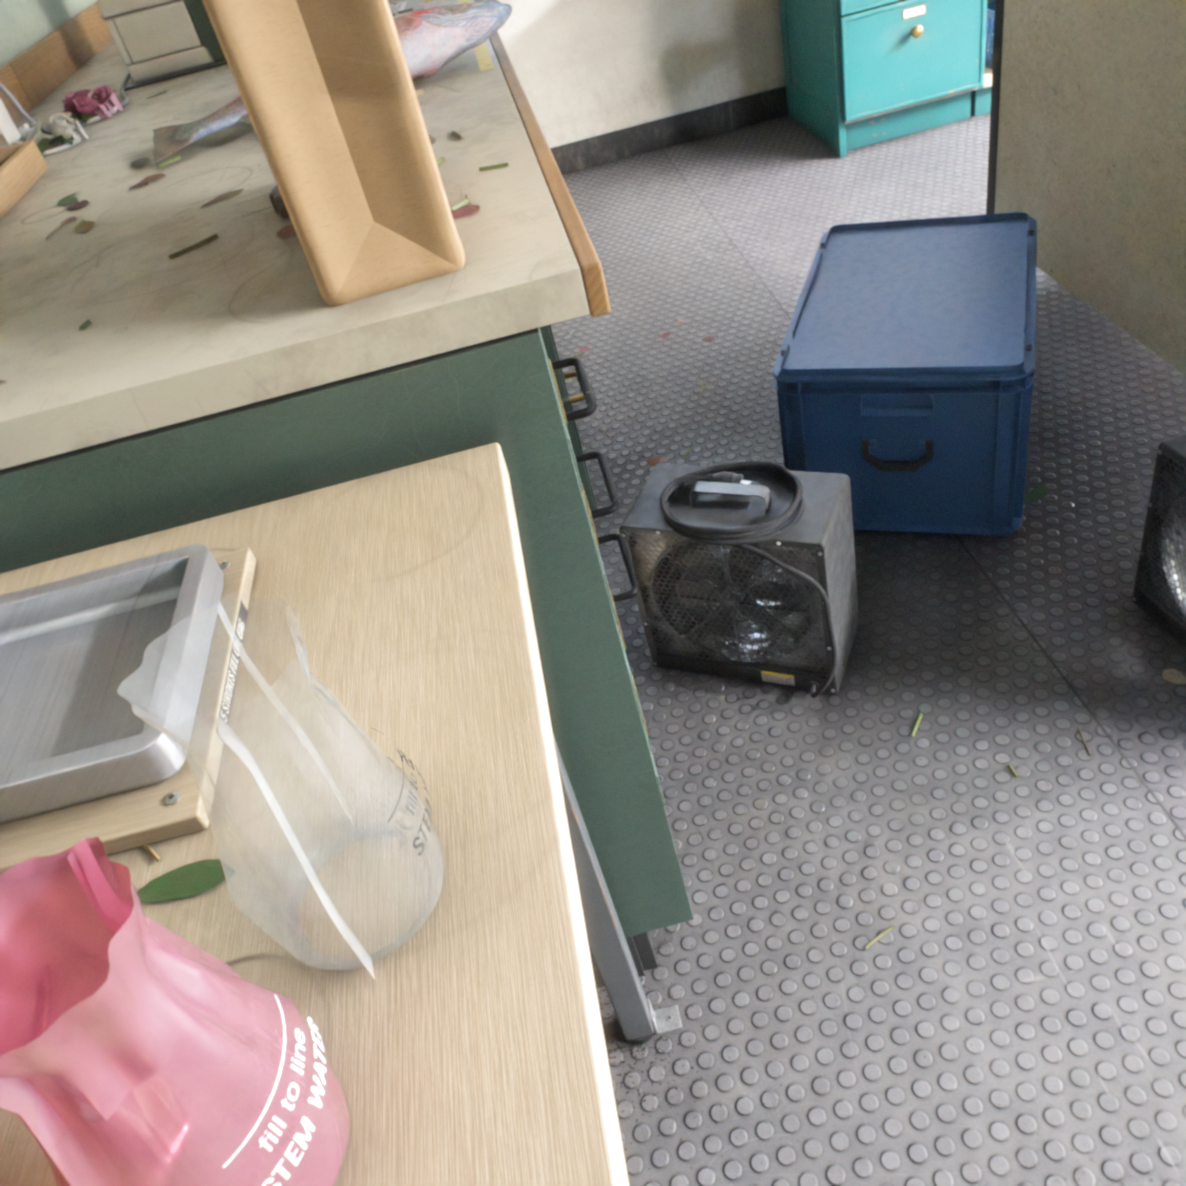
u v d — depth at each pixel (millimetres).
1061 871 1223
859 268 1872
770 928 1243
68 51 1805
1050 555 1643
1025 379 1501
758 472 1473
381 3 599
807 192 3038
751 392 2220
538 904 416
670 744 1500
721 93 3554
